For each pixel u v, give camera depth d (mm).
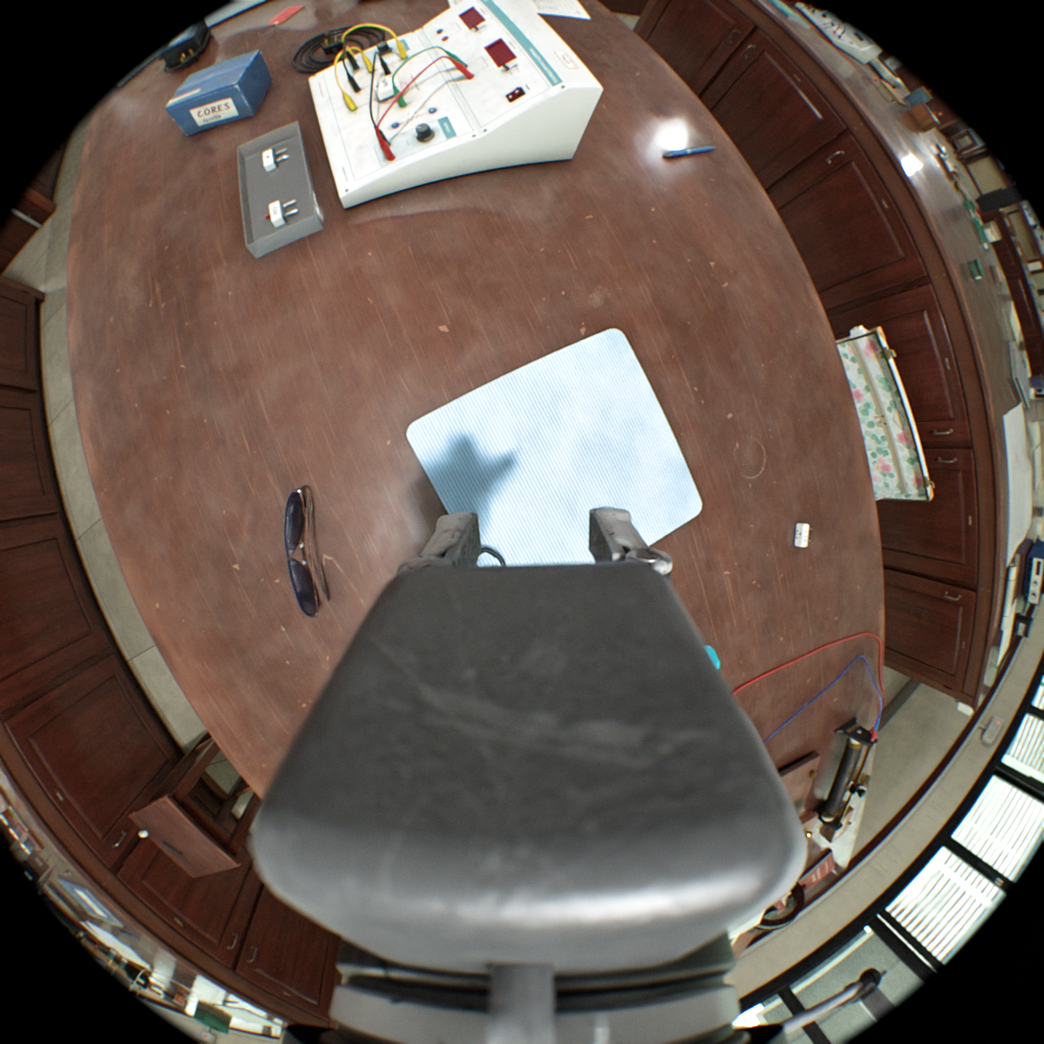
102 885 442
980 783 983
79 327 317
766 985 839
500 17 233
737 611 550
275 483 422
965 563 1001
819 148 783
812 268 1201
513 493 469
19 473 731
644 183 442
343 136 329
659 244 459
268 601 437
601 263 451
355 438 433
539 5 337
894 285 884
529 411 459
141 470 381
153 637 409
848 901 1026
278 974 790
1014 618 965
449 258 420
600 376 467
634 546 101
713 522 522
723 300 485
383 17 301
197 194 329
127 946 427
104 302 324
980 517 887
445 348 436
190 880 810
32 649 647
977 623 970
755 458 523
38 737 529
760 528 539
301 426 419
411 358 431
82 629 935
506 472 464
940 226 587
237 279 373
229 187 340
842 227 943
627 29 376
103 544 1095
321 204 377
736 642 558
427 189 399
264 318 390
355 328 414
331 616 453
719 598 540
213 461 403
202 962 555
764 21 452
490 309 438
